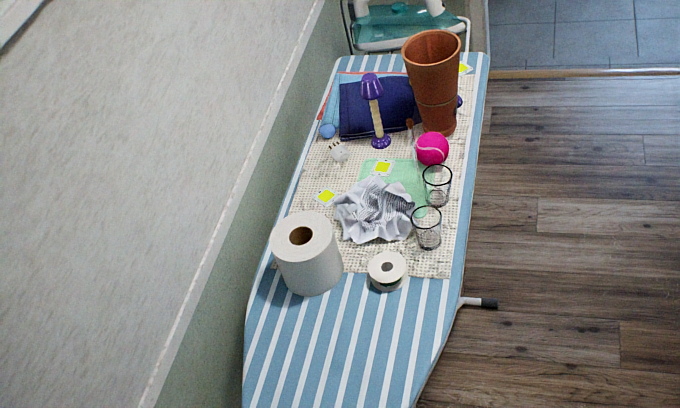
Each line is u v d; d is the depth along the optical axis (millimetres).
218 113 1229
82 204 881
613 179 2401
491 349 2051
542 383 1949
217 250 1229
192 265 1159
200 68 1162
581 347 2000
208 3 1180
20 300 783
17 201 774
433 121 1381
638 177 2385
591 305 2086
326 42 1791
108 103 925
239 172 1320
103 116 916
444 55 1354
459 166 1356
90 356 907
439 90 1312
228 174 1276
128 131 971
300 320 1184
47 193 819
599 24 3002
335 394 1077
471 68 1559
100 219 918
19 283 781
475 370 2015
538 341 2039
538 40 3008
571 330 2043
